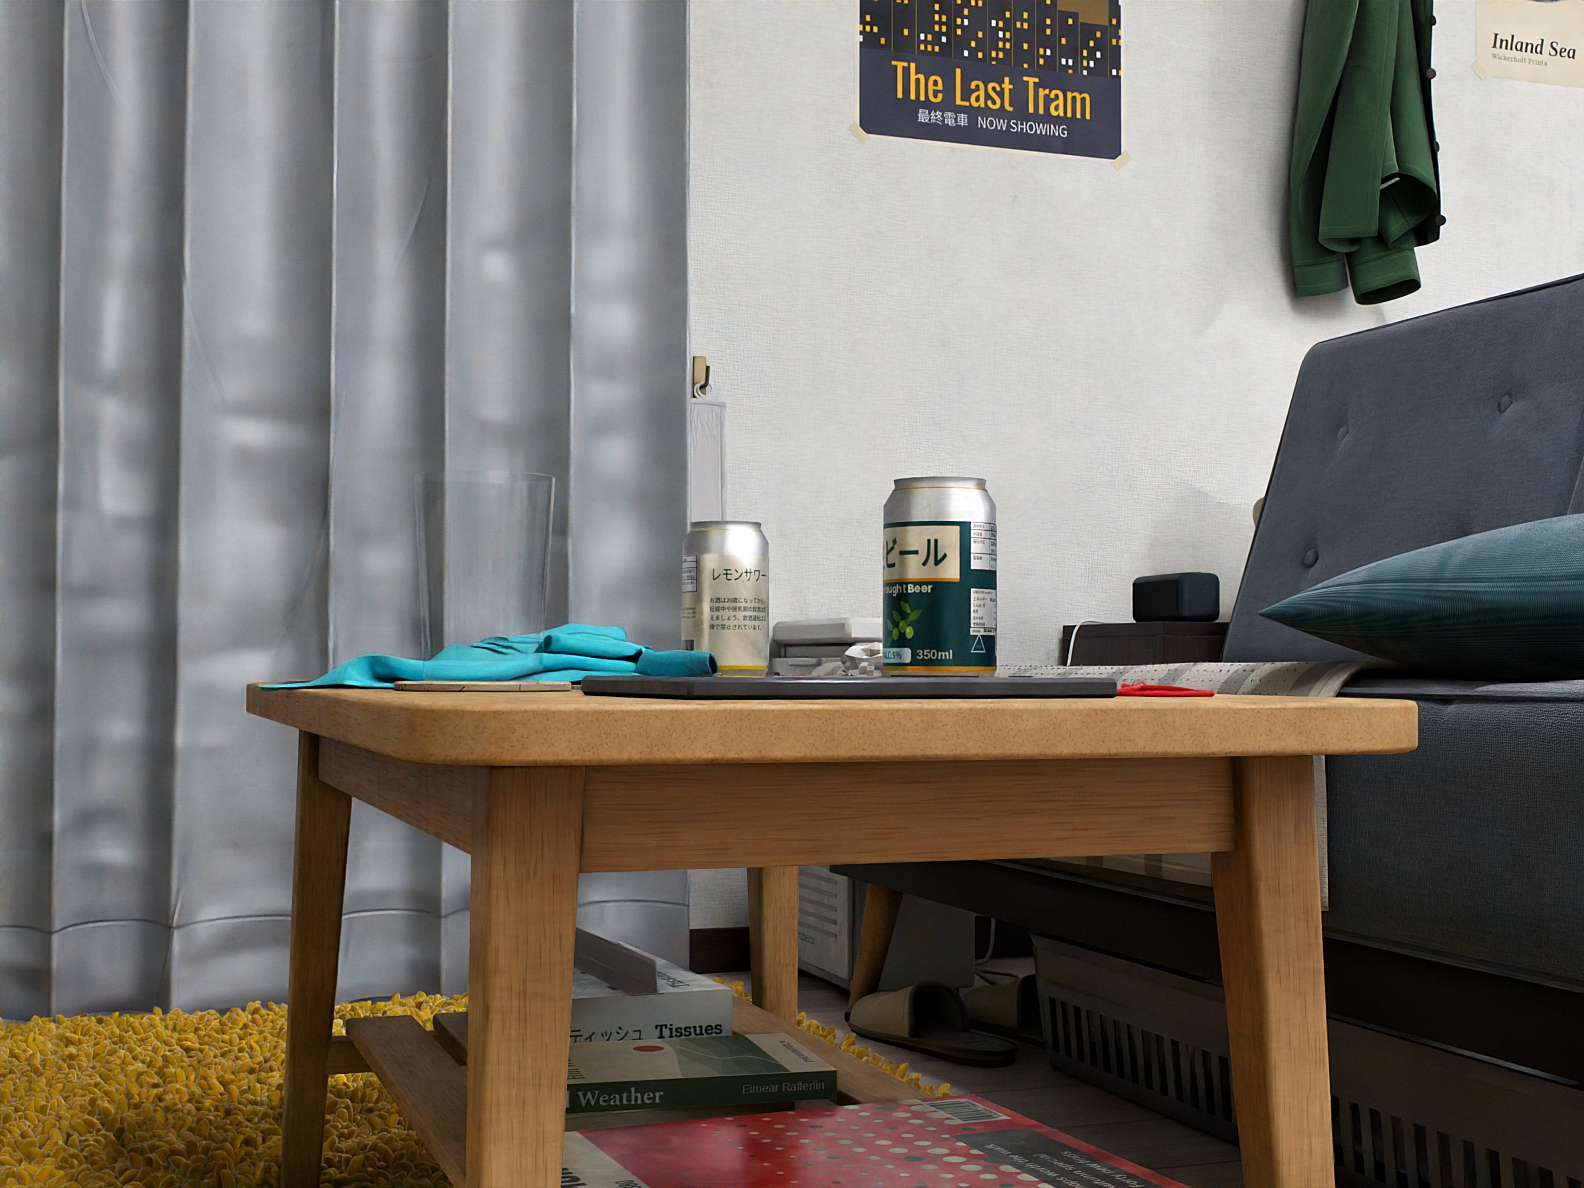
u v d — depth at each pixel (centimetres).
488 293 234.3
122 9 222.0
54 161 213.1
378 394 230.2
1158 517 278.3
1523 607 115.8
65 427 211.0
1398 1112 140.4
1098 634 261.1
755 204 258.6
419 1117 108.3
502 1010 72.2
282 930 222.1
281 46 226.7
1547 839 109.0
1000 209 271.1
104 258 219.7
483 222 234.1
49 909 208.1
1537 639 115.7
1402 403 223.8
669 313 238.4
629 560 239.5
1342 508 228.3
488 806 72.8
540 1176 72.2
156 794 217.4
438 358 226.9
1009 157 271.9
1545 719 109.6
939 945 232.8
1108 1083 181.1
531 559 233.8
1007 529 269.9
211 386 219.8
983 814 80.6
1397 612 123.6
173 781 212.7
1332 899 127.7
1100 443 275.4
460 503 229.0
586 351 237.0
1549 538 118.0
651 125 241.2
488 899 72.4
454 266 227.2
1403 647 124.9
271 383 224.8
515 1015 72.3
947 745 73.0
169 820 213.3
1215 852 86.4
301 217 225.5
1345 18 274.1
